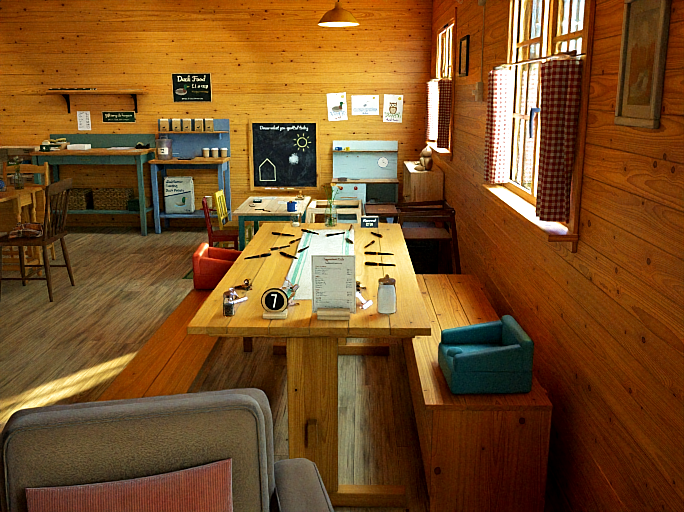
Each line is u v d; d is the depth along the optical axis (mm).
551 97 2294
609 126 2050
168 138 7506
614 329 2005
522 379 2350
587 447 2236
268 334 2336
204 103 7429
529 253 3020
